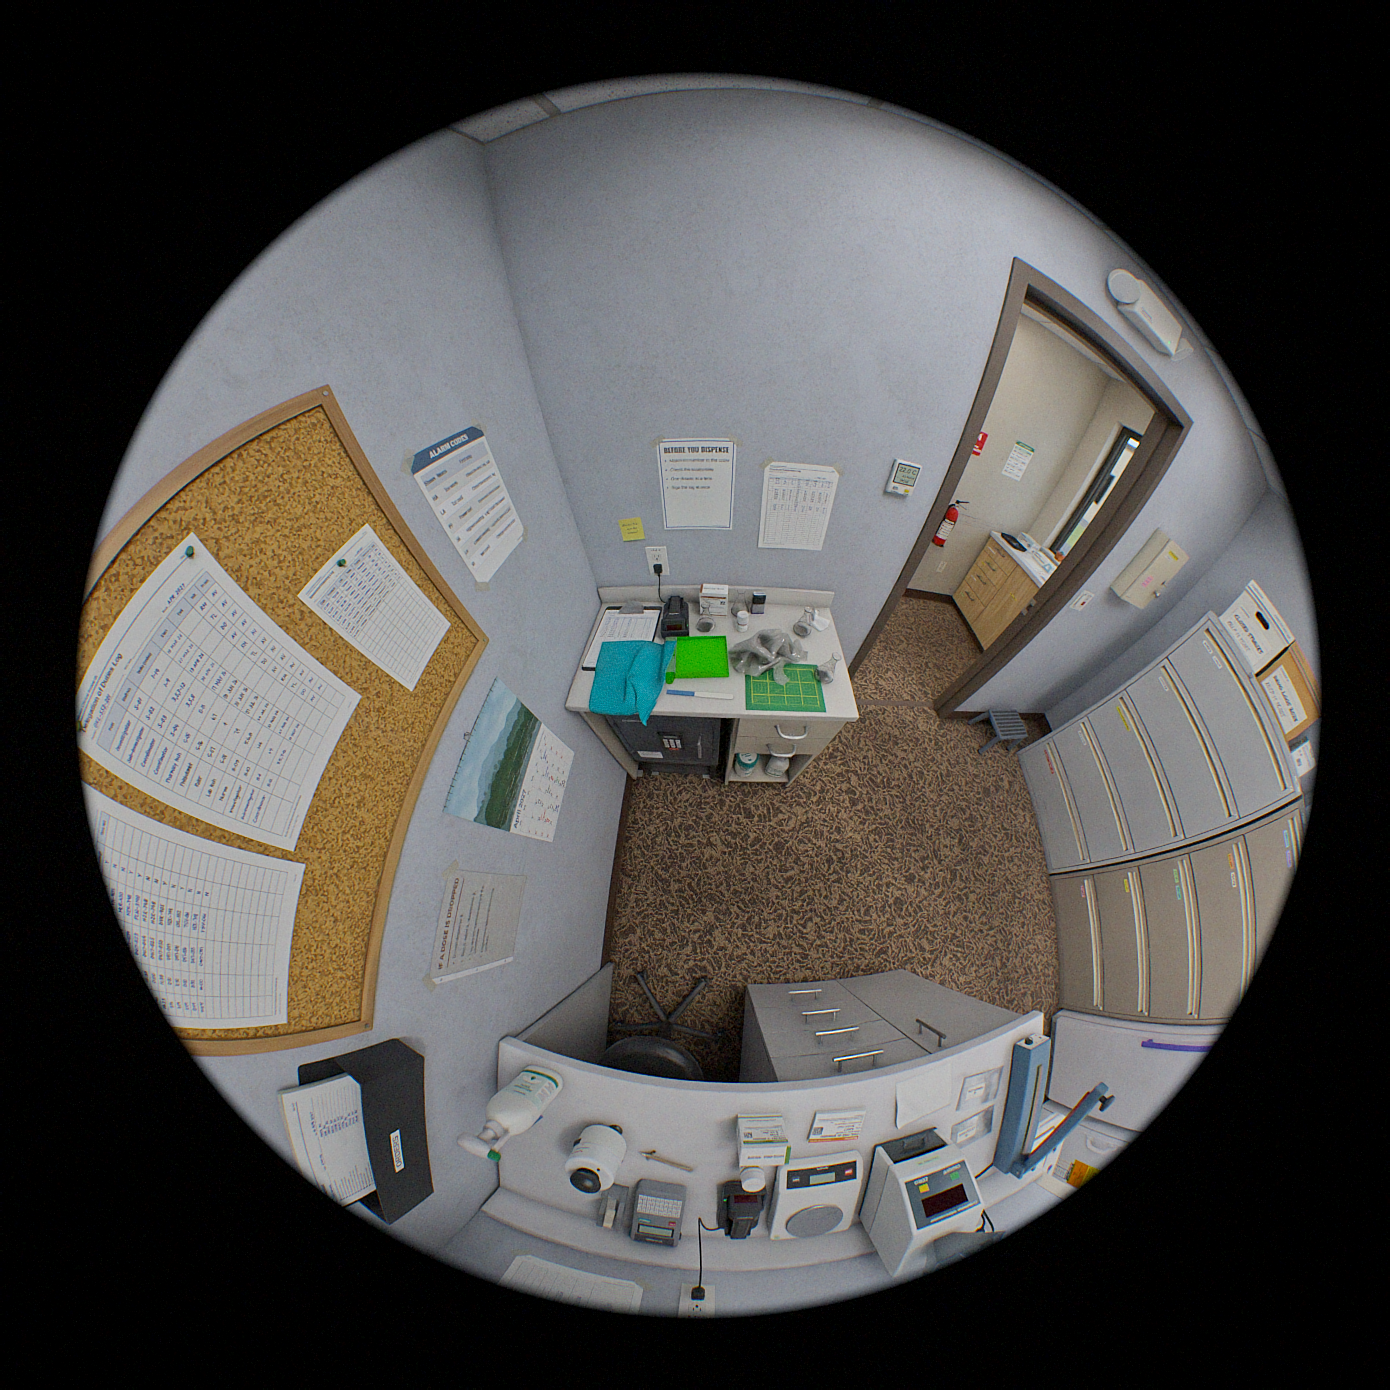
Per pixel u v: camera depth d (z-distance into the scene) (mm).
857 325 332
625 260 251
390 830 292
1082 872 814
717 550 920
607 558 964
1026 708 1542
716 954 1134
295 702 172
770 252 230
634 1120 282
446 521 375
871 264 207
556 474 682
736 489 737
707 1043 885
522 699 666
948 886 1171
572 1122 264
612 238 204
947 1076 256
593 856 1083
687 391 518
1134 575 484
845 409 507
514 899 572
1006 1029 283
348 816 229
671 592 1056
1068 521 1179
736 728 974
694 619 1038
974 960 914
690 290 315
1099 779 847
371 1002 164
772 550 900
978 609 1968
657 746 1250
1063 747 1133
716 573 1000
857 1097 281
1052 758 1213
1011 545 1520
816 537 838
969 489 1470
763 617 1032
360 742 260
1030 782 1368
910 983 759
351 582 230
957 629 2201
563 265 241
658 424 591
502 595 562
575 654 943
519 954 545
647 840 1455
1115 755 764
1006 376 747
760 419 565
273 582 131
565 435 603
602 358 442
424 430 271
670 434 614
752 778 1519
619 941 1174
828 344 385
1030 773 1379
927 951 1007
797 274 263
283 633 152
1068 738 1101
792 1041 531
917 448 541
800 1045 506
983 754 1560
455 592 430
